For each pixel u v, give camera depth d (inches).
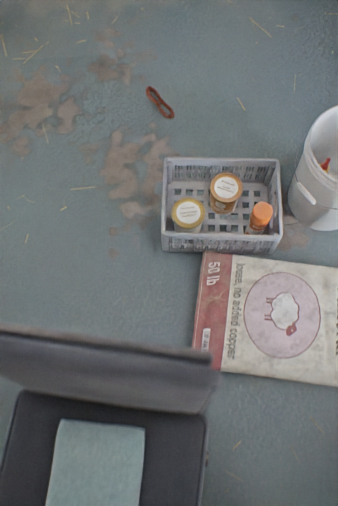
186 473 41.30
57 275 66.46
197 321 61.12
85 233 68.39
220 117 74.09
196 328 60.76
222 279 61.70
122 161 72.02
